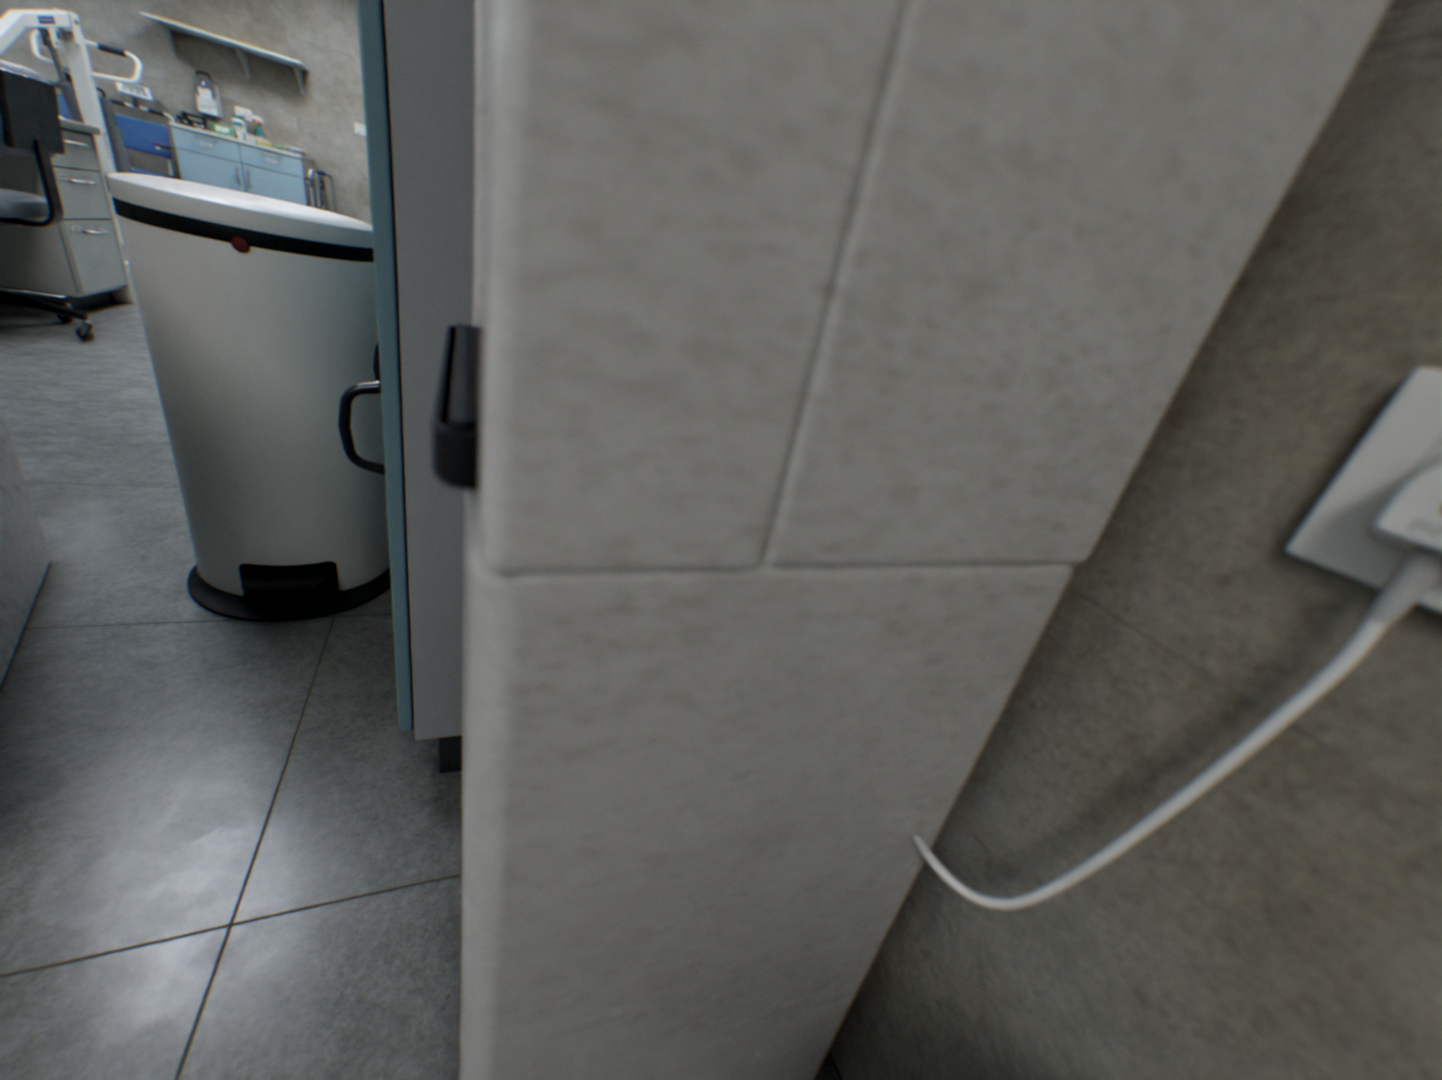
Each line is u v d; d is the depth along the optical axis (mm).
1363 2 224
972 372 238
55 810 719
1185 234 245
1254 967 304
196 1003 582
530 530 201
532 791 258
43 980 578
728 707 278
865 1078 587
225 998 589
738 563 241
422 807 810
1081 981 385
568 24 144
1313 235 285
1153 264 246
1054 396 261
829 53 167
